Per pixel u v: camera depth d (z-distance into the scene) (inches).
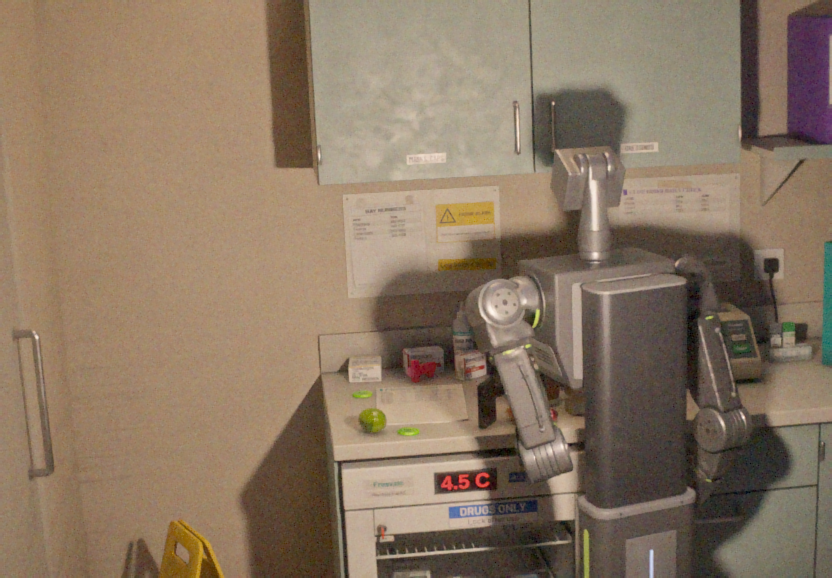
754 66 143.35
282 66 138.51
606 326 103.31
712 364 112.15
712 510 128.14
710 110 130.25
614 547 106.64
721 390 112.09
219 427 146.04
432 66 126.73
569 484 124.82
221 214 141.15
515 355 107.47
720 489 127.76
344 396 136.58
